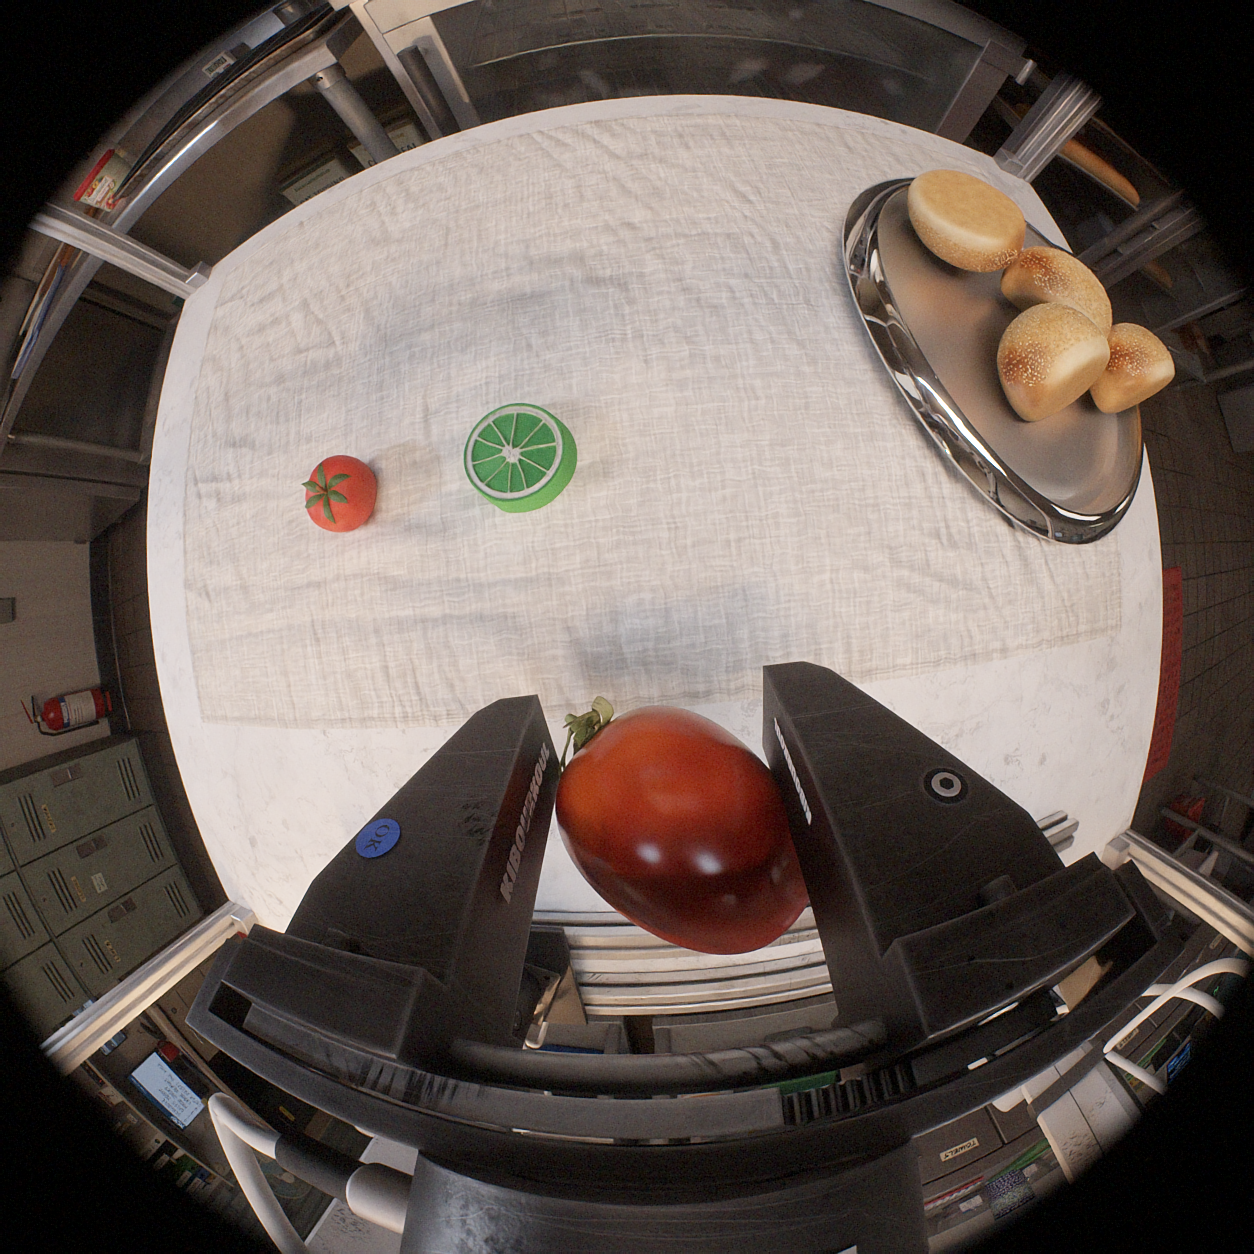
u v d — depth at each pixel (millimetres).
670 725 96
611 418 280
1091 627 255
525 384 282
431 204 270
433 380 287
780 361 265
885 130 216
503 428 267
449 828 70
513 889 71
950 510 263
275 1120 758
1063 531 223
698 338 269
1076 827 242
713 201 253
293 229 282
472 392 285
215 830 358
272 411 301
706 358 270
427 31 126
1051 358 162
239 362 301
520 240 270
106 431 733
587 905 315
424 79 186
